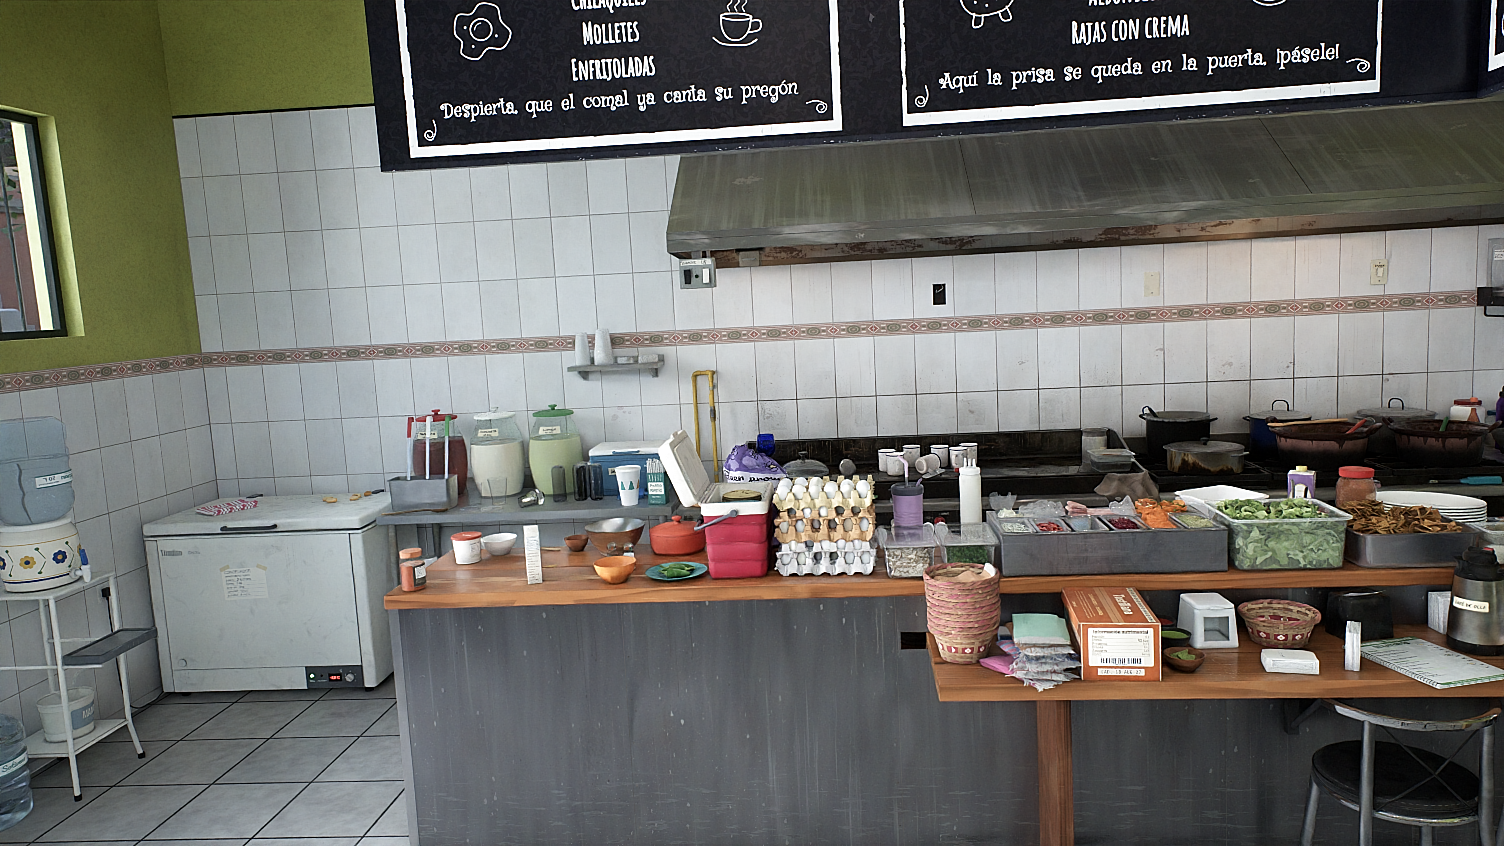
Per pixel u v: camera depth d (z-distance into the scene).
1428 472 4.312
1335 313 4.905
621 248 5.150
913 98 3.355
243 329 5.368
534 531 3.112
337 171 5.223
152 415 5.007
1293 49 3.242
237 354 5.387
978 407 5.099
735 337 5.157
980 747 3.017
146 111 5.072
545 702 3.114
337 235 5.264
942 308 5.054
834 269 5.074
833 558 3.119
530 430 5.306
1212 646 2.759
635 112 3.435
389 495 5.208
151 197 5.077
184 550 4.814
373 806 3.760
